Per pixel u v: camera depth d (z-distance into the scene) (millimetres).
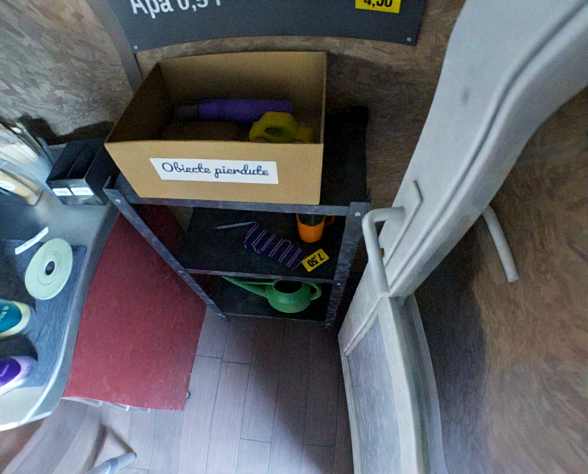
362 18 463
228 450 1125
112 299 655
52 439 1145
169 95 639
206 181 509
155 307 850
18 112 718
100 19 495
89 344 566
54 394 454
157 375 872
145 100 546
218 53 552
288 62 561
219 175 492
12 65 615
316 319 1250
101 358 605
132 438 1132
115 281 664
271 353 1308
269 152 438
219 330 1366
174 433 1157
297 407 1201
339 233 914
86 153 621
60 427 1160
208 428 1170
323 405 1201
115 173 651
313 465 1085
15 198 658
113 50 545
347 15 463
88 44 539
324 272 854
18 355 469
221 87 620
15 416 430
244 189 519
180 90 630
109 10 481
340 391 1223
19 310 464
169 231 903
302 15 474
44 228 610
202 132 582
